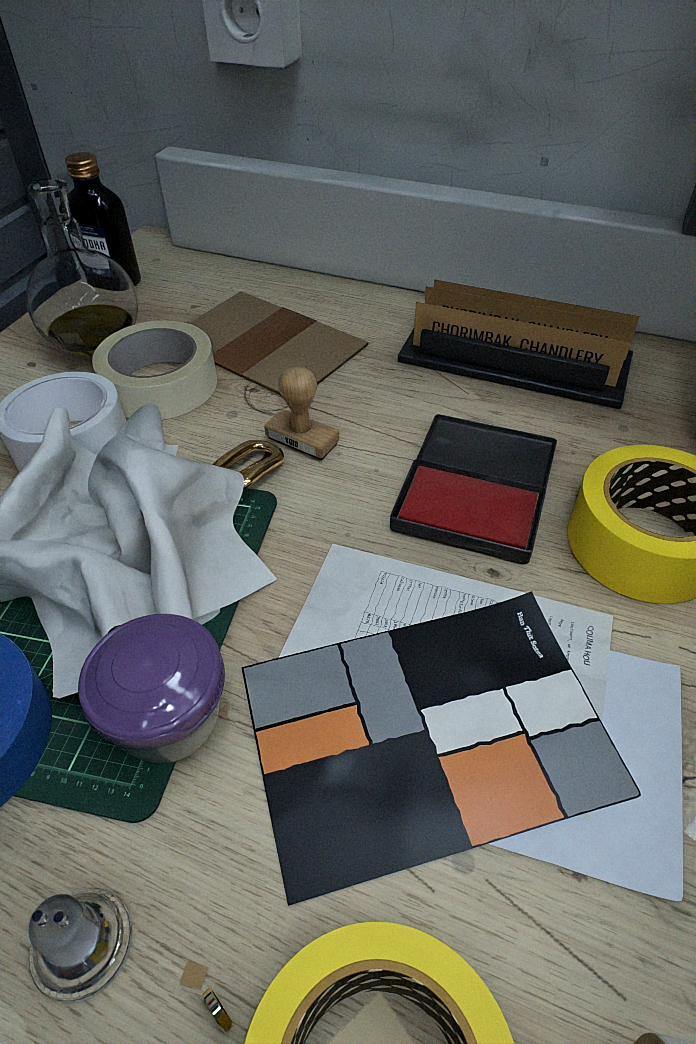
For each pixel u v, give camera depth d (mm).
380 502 566
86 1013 333
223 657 468
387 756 417
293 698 444
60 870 377
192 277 824
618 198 701
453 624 481
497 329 657
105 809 396
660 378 677
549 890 368
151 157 866
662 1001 334
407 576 512
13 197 960
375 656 465
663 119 641
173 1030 328
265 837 388
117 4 752
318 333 731
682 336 717
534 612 483
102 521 544
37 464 484
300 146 785
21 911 364
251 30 693
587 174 696
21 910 364
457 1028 292
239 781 410
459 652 466
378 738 424
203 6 678
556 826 388
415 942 308
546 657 462
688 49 599
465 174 740
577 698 441
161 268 840
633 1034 326
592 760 413
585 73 639
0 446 618
